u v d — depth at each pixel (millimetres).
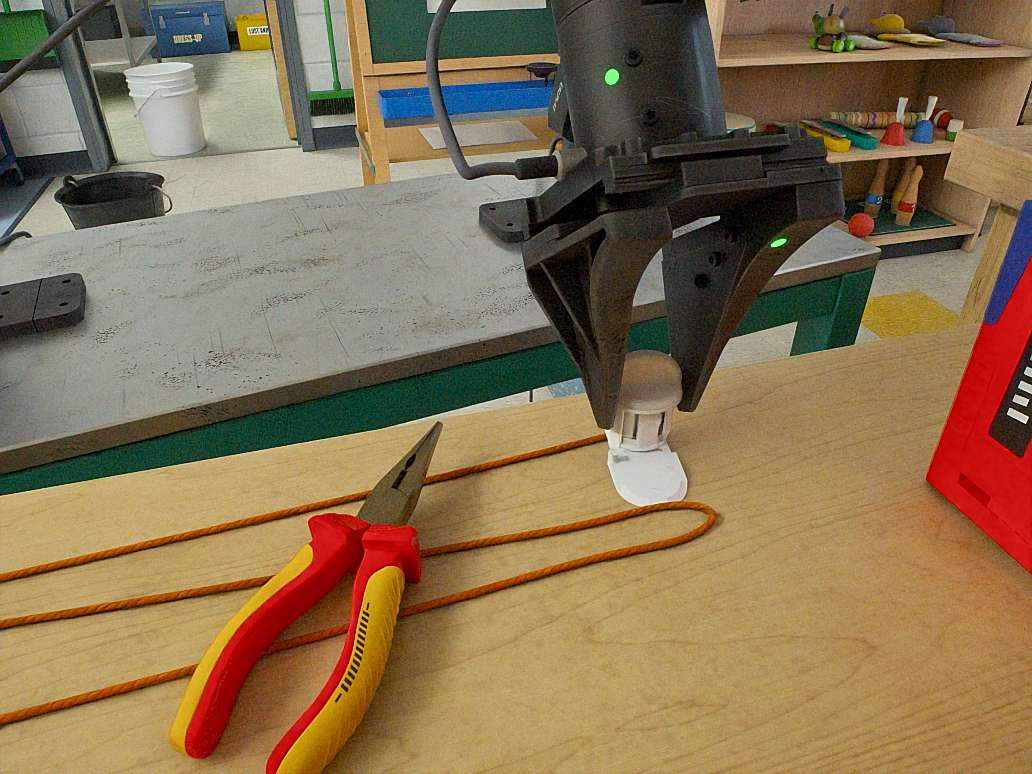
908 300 2030
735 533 287
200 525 291
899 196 2320
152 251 569
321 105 3179
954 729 216
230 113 3971
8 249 577
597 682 232
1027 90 2028
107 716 221
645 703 225
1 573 269
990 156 642
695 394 313
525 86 1847
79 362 428
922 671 233
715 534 287
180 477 316
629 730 218
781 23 2113
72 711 222
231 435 413
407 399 452
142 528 290
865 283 580
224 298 498
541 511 298
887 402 362
